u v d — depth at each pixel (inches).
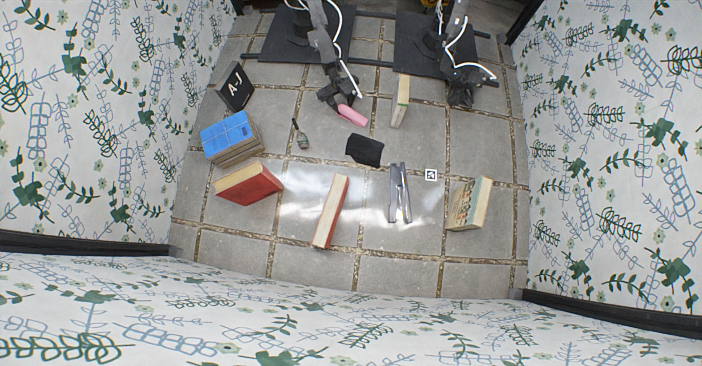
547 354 11.74
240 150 33.58
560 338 14.13
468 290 32.71
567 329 15.92
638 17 13.57
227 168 36.47
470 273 33.23
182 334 10.83
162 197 32.34
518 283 32.72
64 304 8.08
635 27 14.33
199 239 34.16
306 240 34.30
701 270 8.05
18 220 10.96
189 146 37.29
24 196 11.61
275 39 40.49
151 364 7.20
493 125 38.11
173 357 8.36
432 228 34.64
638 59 14.93
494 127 38.04
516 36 39.11
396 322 20.18
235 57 40.98
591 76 22.37
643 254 14.43
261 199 35.35
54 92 13.43
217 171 36.38
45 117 13.02
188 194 35.60
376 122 38.00
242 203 33.21
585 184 23.83
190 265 30.04
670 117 12.09
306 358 11.64
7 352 2.92
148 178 29.00
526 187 35.90
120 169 23.79
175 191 35.39
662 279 11.73
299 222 34.82
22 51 9.03
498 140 37.55
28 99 10.88
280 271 33.37
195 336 11.11
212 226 34.60
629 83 16.67
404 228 34.66
